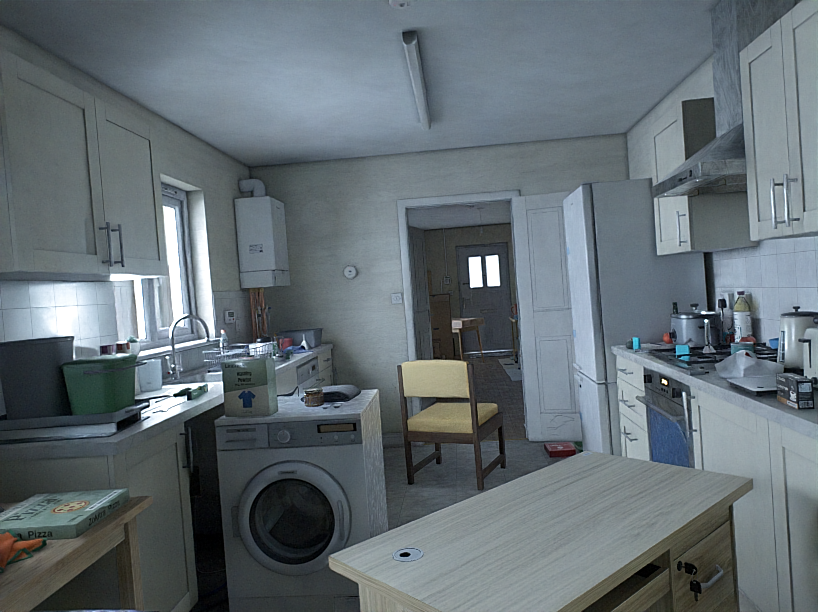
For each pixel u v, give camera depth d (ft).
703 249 9.655
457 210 30.116
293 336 15.841
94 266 7.624
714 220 9.629
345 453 7.913
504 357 35.704
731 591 5.270
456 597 3.632
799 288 8.527
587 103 13.246
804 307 8.438
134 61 9.238
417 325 21.595
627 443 11.172
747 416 6.272
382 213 16.825
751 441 6.273
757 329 9.817
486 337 39.082
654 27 9.403
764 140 7.232
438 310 29.375
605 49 10.166
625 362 10.823
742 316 9.750
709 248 9.647
